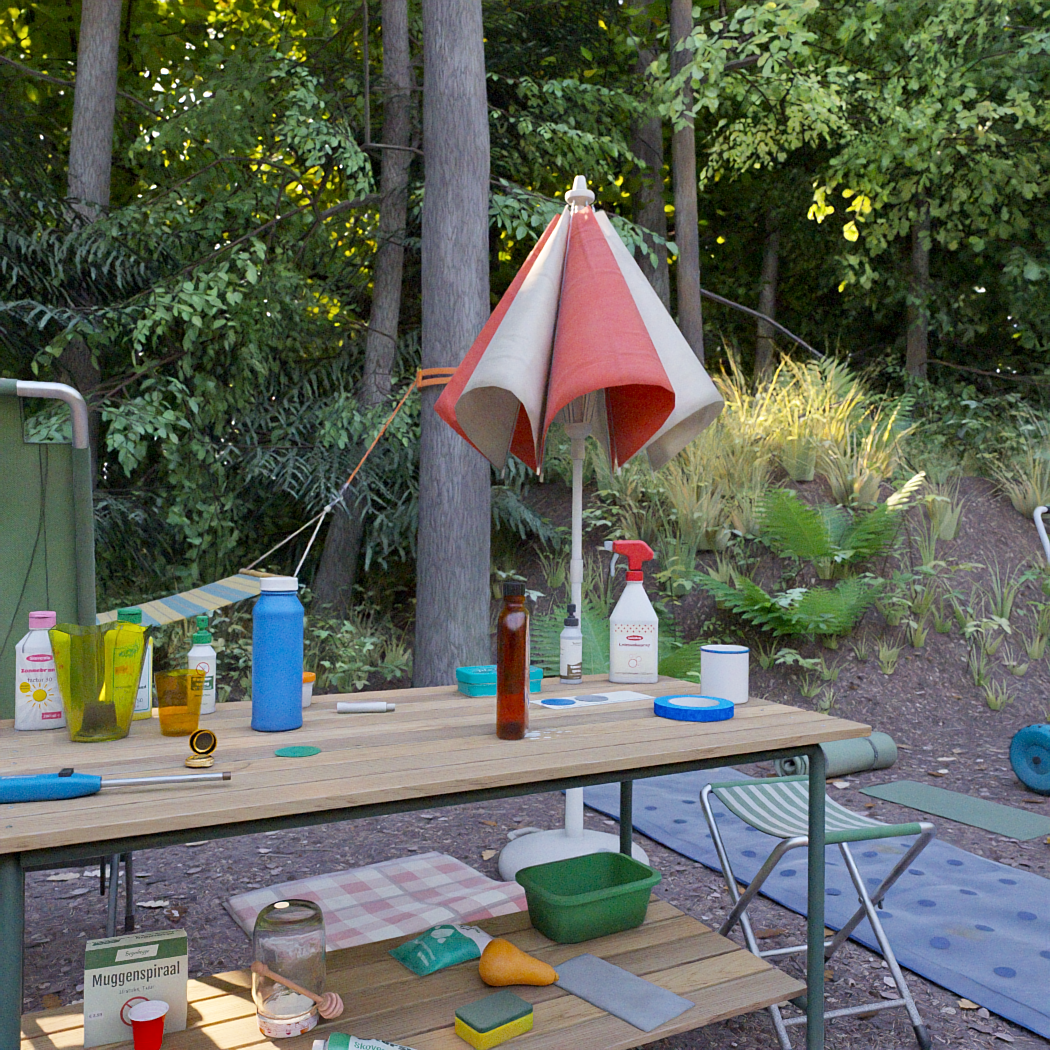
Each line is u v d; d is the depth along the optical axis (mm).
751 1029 1706
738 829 2788
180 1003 1289
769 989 1422
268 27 7326
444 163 3989
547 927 1581
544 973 1415
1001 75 7742
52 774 990
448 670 3911
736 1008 1366
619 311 2237
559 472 6652
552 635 4763
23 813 933
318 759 1162
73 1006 1352
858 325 10872
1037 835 2810
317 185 7258
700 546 5210
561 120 6382
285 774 1090
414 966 1477
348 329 6837
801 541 4865
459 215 3980
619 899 1600
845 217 9453
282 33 5186
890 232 8713
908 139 8046
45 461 1376
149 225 5157
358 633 6254
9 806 956
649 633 1756
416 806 1090
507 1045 1261
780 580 4916
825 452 5531
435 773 1101
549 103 6942
